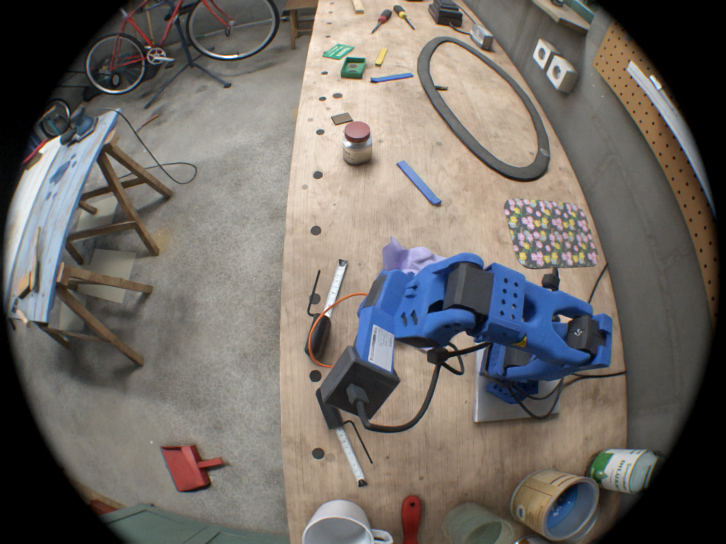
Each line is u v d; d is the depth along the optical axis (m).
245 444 1.205
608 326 0.241
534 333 0.222
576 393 0.455
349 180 0.600
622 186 0.473
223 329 1.391
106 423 1.164
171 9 1.426
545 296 0.235
